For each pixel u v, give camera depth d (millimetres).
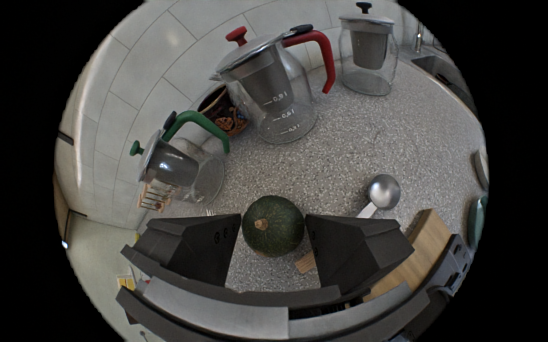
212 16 78
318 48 186
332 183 144
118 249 324
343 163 145
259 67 89
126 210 345
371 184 115
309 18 114
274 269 136
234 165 227
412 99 107
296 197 158
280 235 105
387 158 118
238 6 74
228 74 97
